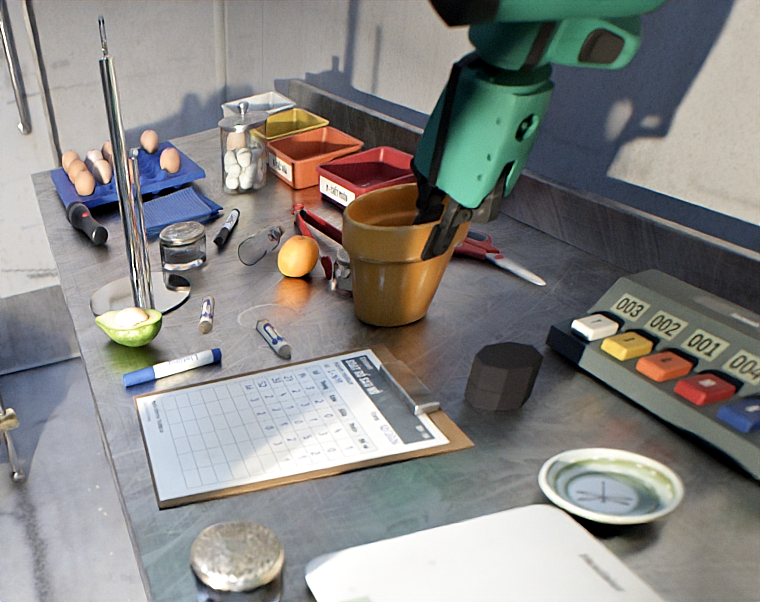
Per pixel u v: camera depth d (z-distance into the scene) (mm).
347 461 658
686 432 604
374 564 536
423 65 1261
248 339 883
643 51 842
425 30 1235
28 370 2879
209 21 2233
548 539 525
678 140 823
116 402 825
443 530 550
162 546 620
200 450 715
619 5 464
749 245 770
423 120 1295
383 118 1278
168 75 2309
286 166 1265
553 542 522
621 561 520
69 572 1911
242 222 1195
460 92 623
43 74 2247
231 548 526
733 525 528
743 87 741
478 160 632
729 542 517
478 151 628
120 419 794
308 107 1575
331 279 967
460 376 735
